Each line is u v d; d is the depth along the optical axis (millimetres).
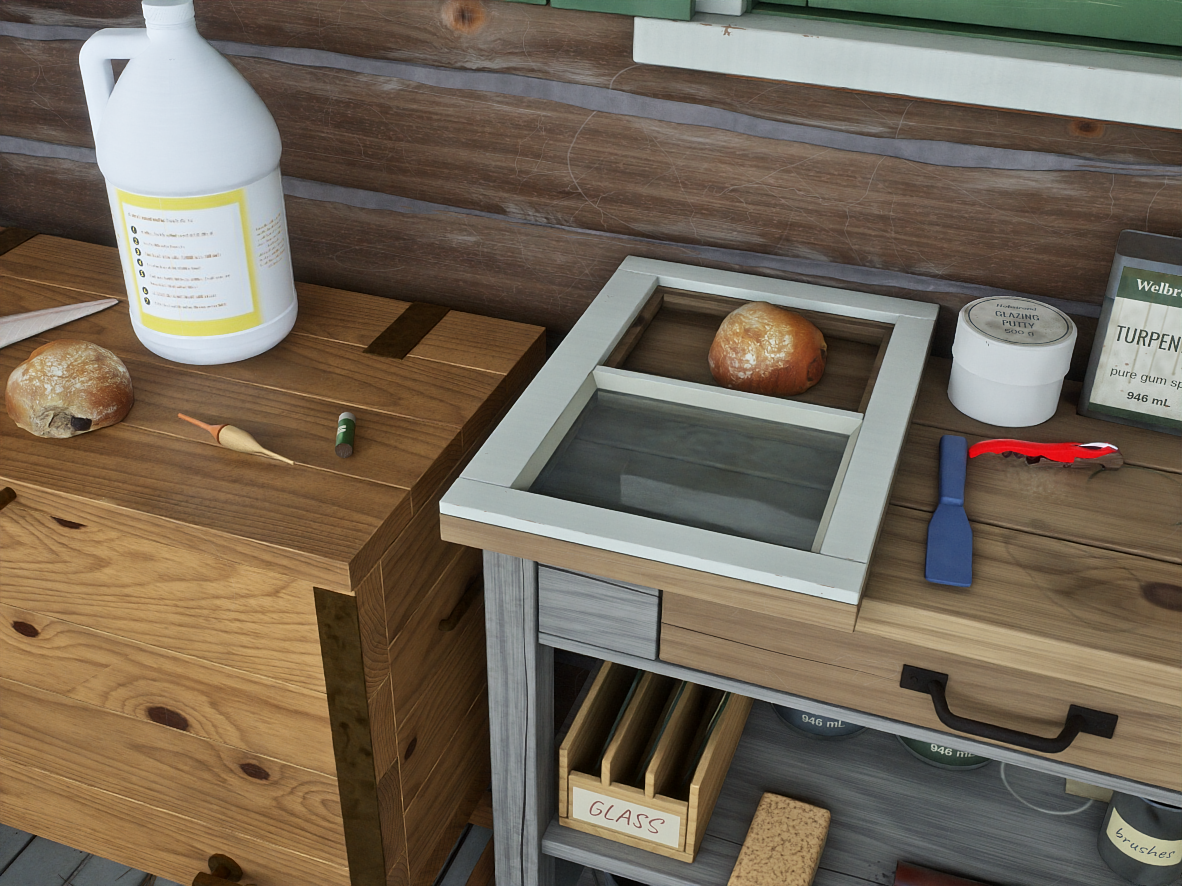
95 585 1101
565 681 1647
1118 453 1047
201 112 1094
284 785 1154
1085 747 952
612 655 1065
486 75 1268
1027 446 1052
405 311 1307
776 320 1133
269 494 1050
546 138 1271
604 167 1264
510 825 1212
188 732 1165
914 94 1080
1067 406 1139
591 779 1191
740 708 1289
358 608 1010
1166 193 1109
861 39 1076
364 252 1411
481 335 1273
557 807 1254
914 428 1106
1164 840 1153
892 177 1180
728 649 1020
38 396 1092
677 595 1009
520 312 1385
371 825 1138
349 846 1165
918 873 1168
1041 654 895
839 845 1221
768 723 1350
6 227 1584
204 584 1052
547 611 1065
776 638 998
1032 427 1110
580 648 1073
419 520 1088
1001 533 986
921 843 1224
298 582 1013
